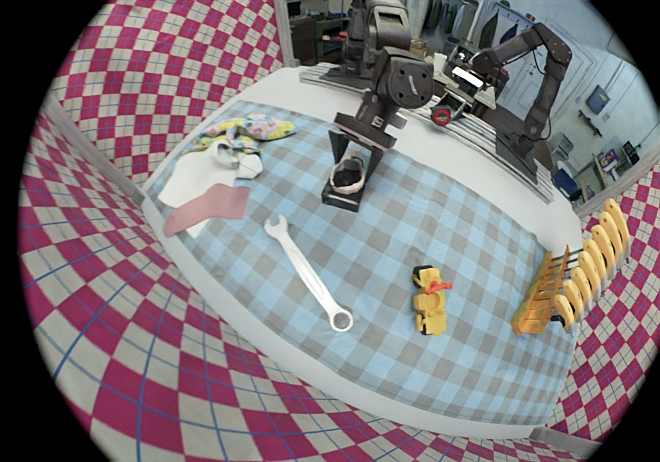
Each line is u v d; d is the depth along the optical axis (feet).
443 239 1.223
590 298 0.481
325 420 0.573
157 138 1.270
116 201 0.790
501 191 1.433
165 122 1.262
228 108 1.786
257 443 0.281
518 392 0.751
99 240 0.391
